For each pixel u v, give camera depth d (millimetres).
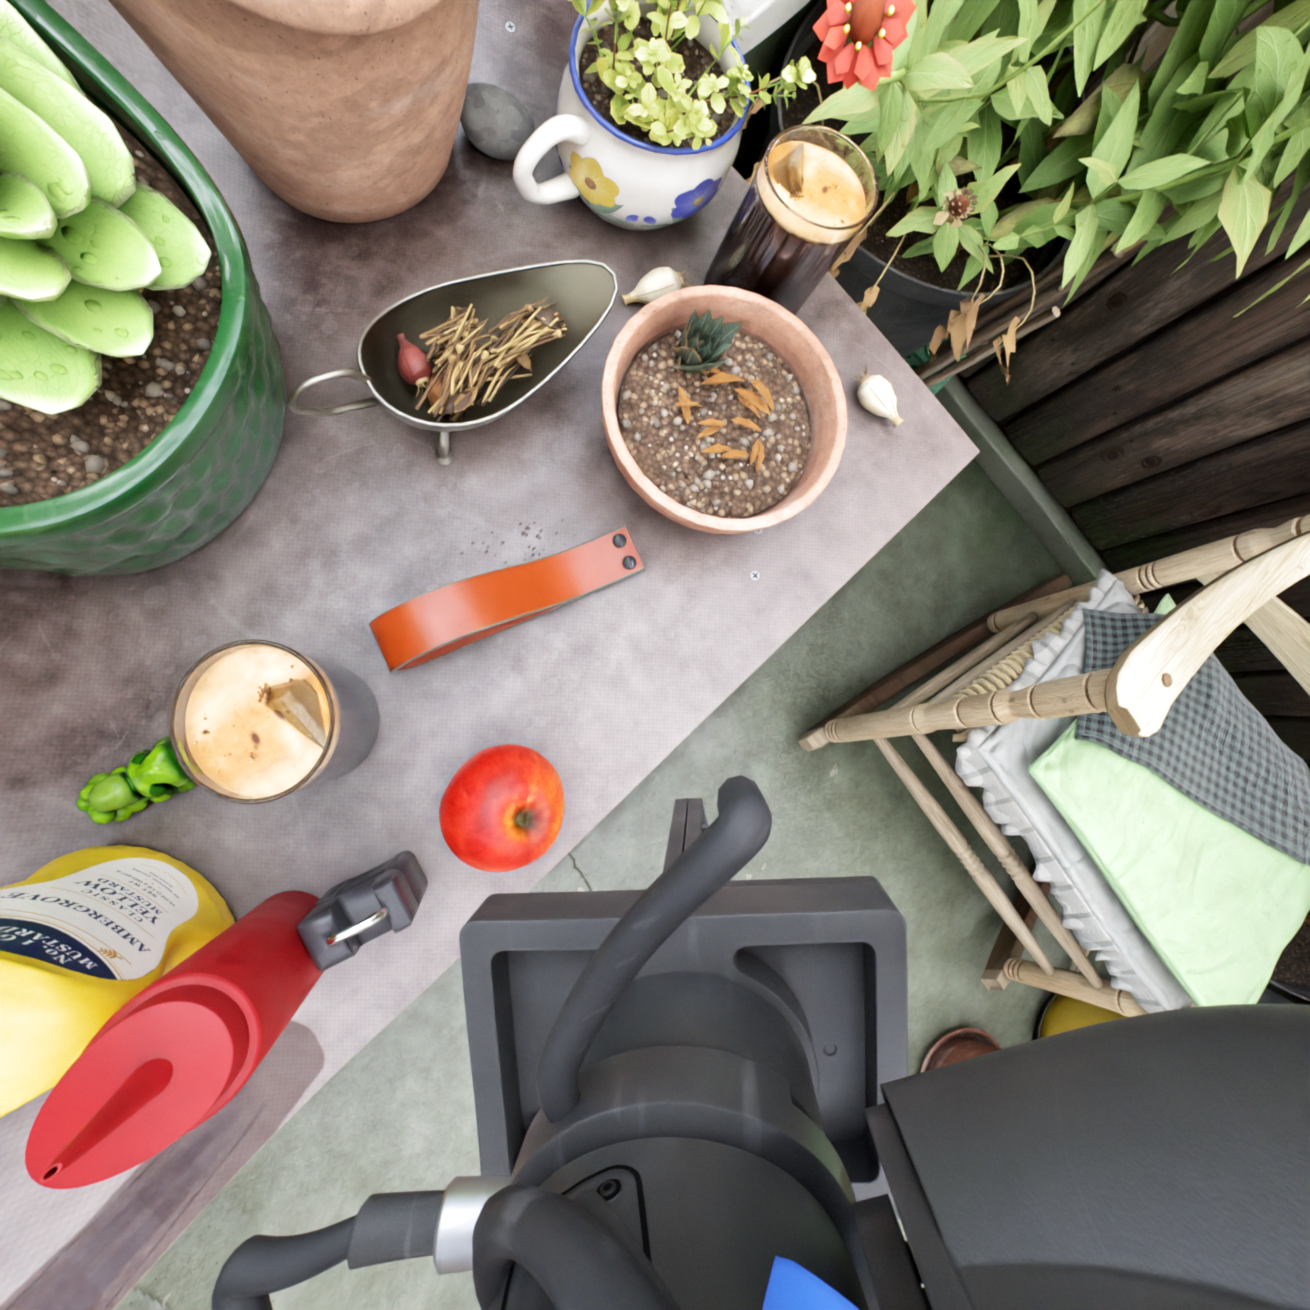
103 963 301
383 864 433
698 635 501
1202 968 889
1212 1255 71
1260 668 1304
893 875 1345
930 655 1357
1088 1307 68
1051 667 992
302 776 328
